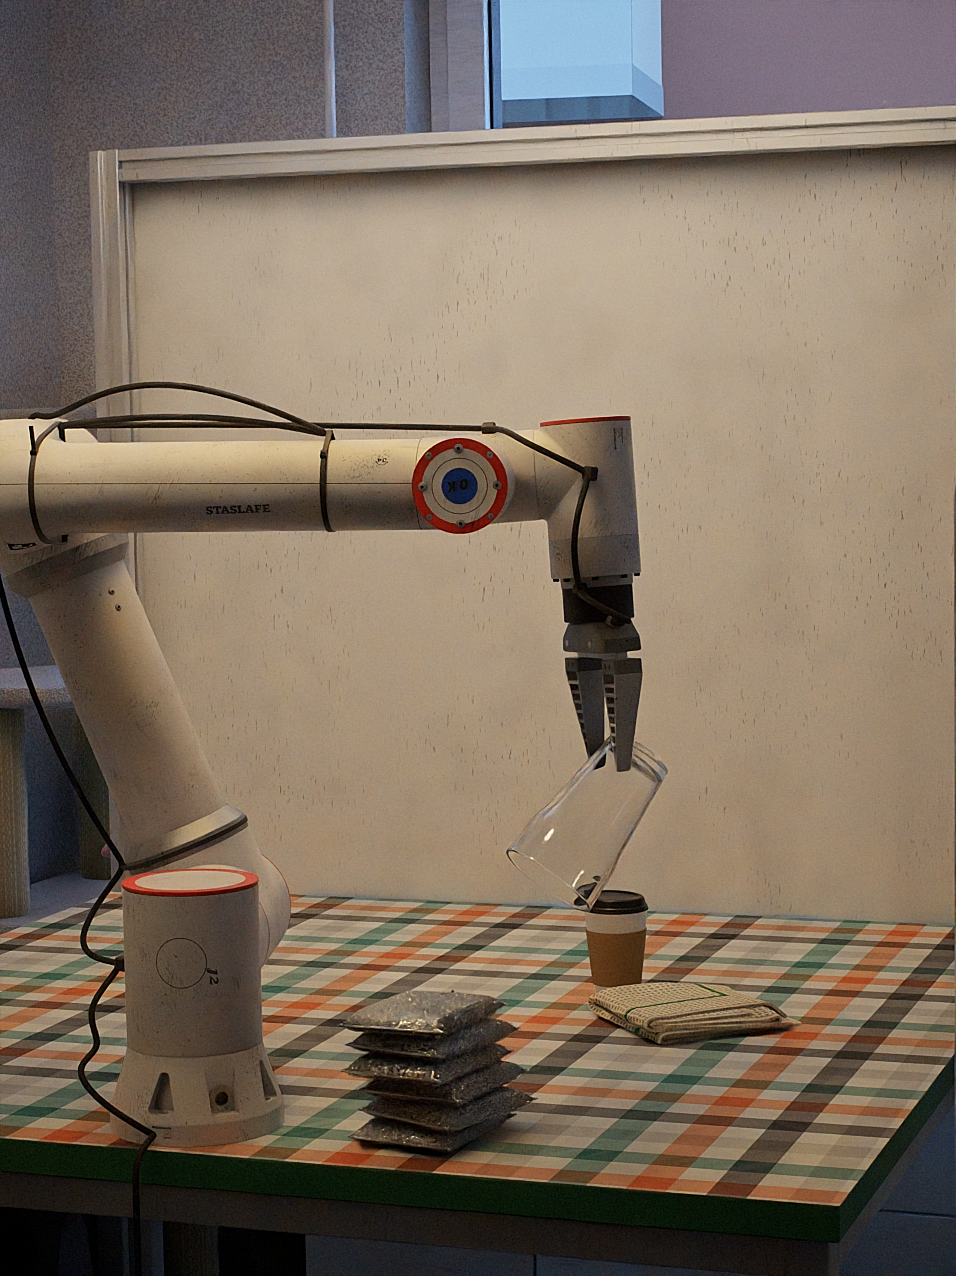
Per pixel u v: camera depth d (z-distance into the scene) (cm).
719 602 328.2
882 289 318.3
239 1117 234.5
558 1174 223.1
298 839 349.0
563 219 330.7
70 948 318.1
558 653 336.1
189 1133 233.2
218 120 418.8
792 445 324.0
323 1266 379.5
